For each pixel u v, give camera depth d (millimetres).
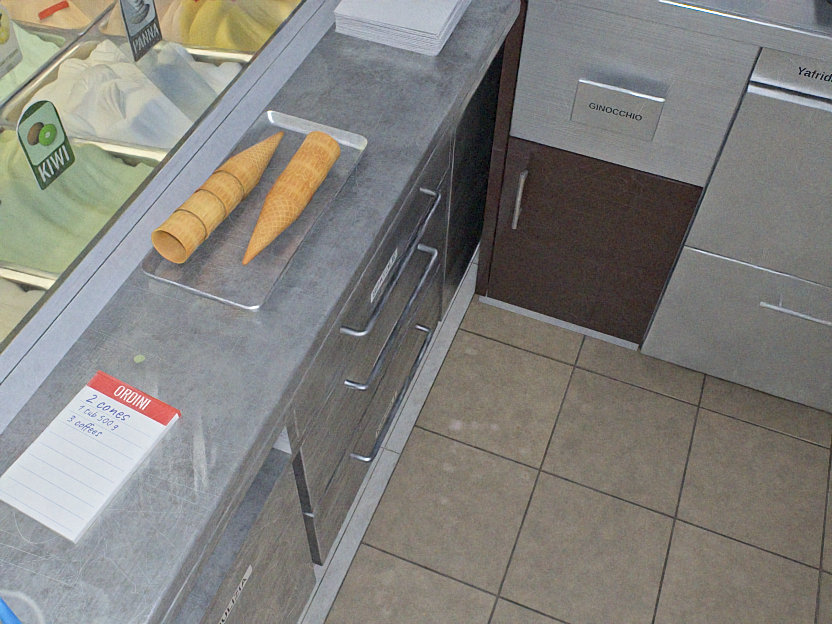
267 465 1161
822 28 1230
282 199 932
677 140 1467
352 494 1618
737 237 1547
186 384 832
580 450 1855
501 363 1997
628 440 1873
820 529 1750
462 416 1903
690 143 1461
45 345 838
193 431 799
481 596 1647
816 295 1579
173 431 798
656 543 1724
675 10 1272
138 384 830
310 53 1181
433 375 1971
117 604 695
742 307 1674
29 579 707
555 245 1775
